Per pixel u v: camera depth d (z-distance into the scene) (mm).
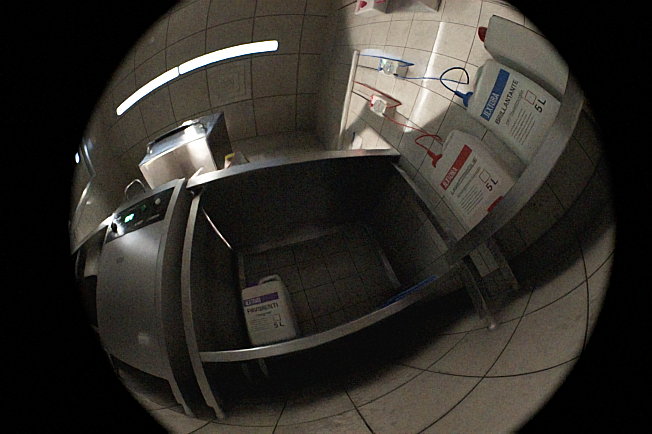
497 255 405
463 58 318
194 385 311
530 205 306
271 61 1311
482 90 218
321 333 355
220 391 330
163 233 340
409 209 924
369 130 1092
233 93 1429
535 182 149
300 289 1038
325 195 952
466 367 190
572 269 99
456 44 297
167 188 446
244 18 634
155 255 291
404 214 975
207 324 423
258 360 642
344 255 1238
